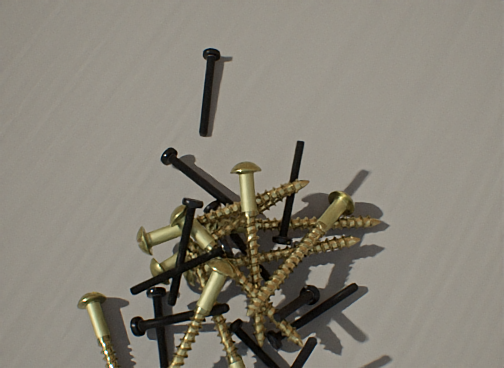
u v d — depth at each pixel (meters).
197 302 0.367
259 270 0.380
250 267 0.380
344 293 0.390
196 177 0.409
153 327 0.381
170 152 0.414
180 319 0.375
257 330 0.378
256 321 0.379
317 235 0.389
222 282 0.365
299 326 0.384
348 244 0.392
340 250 0.393
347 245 0.392
